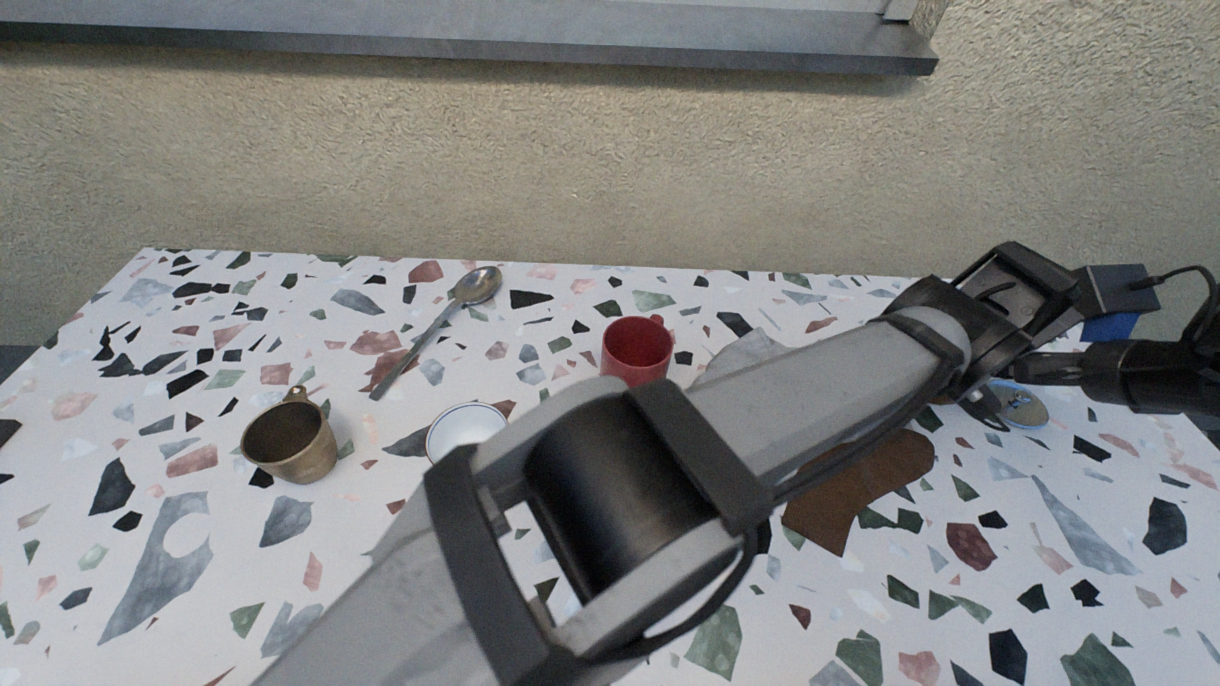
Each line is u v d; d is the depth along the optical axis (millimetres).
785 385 217
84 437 529
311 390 582
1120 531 506
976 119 732
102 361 598
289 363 608
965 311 298
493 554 143
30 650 399
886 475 535
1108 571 478
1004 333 285
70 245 880
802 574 464
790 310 712
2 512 472
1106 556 488
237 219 844
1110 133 752
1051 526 506
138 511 478
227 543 461
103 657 398
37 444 521
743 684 403
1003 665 420
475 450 179
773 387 214
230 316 658
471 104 701
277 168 772
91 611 419
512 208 837
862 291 748
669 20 661
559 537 175
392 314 673
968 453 562
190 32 591
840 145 760
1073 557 486
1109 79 690
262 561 452
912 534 495
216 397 570
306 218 845
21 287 956
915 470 540
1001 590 462
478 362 622
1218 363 340
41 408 551
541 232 877
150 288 688
